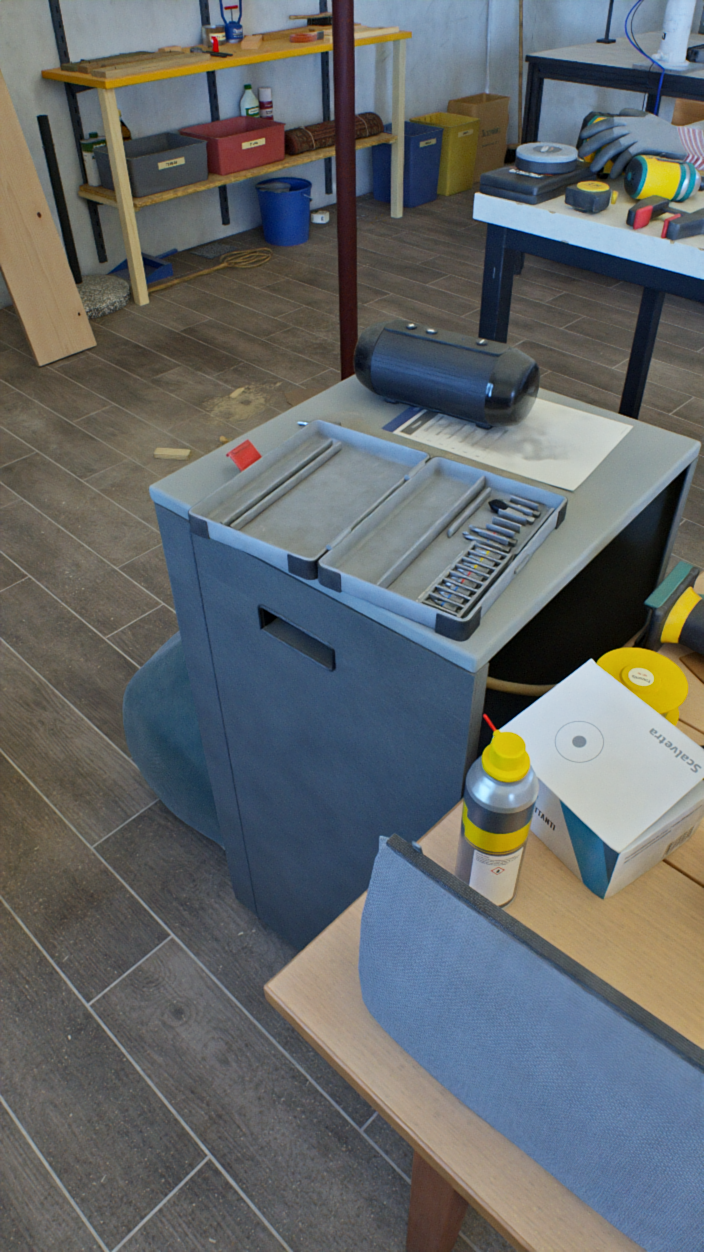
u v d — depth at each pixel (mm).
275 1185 1165
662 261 1219
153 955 1424
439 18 4560
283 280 3760
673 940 677
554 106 5106
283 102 4110
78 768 1725
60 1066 1288
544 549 807
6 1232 1122
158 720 1425
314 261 3939
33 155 3382
